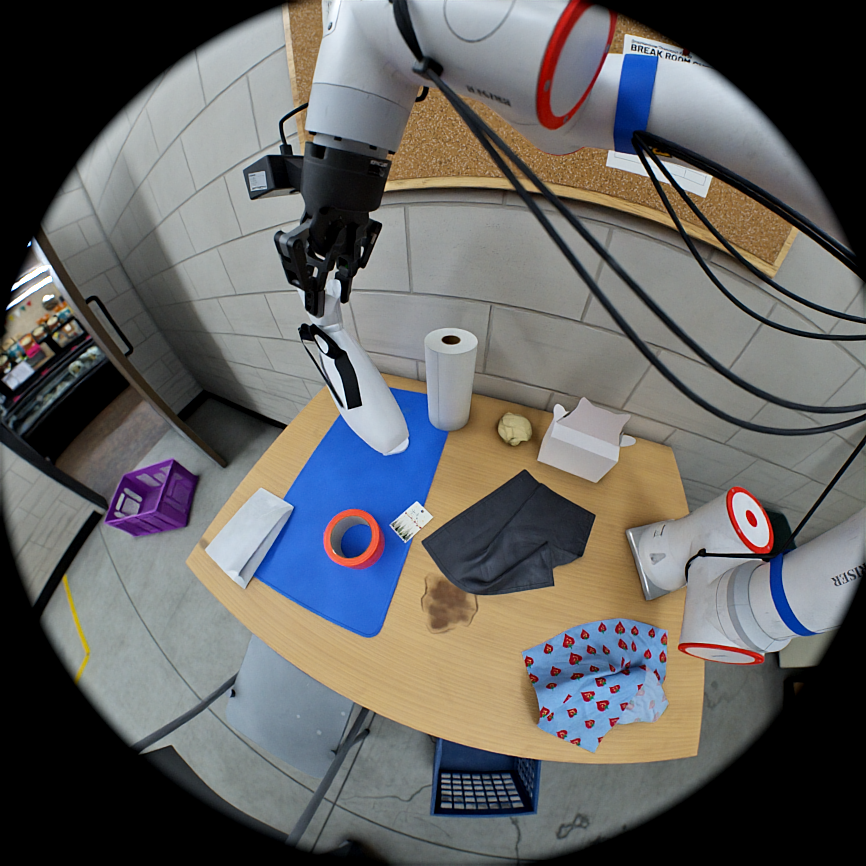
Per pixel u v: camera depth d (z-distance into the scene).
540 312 0.465
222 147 0.294
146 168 0.307
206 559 0.356
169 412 0.893
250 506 0.432
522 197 0.085
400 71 0.067
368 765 0.430
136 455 1.332
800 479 0.372
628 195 0.234
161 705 0.363
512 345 0.550
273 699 0.347
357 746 0.481
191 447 1.425
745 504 0.210
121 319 0.903
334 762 0.248
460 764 0.440
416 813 0.298
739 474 0.502
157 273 0.738
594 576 0.364
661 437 0.558
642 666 0.228
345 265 0.235
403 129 0.113
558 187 0.270
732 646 0.112
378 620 0.327
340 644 0.296
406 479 0.511
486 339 0.563
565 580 0.365
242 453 1.410
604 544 0.403
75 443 1.356
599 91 0.065
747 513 0.200
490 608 0.343
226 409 1.712
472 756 0.462
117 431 1.518
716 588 0.167
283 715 0.323
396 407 0.329
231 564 0.323
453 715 0.229
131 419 1.644
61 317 1.141
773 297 0.207
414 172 0.313
